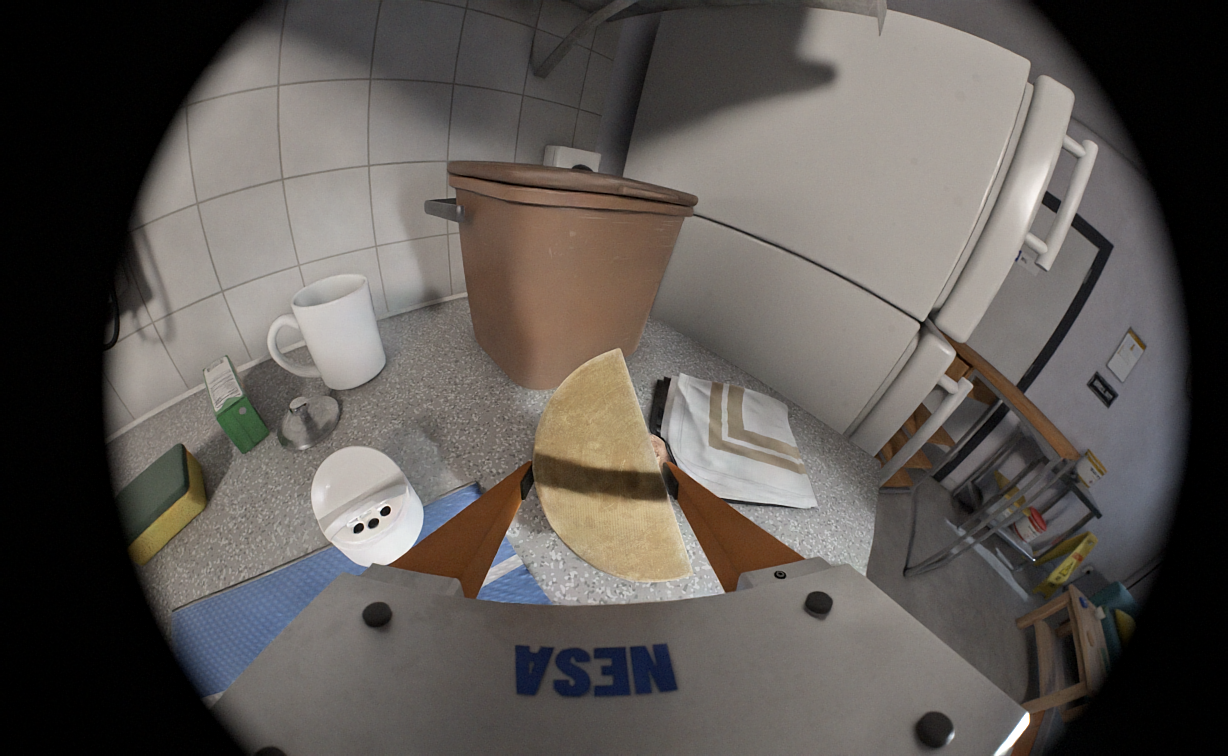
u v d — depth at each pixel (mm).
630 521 149
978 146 161
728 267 431
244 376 178
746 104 307
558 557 176
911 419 1387
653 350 405
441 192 300
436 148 259
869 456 332
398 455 195
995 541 1316
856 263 315
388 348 284
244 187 111
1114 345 590
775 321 417
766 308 418
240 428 124
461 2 150
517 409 268
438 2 135
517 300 222
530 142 345
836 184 290
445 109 235
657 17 315
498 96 268
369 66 140
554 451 157
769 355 442
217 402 109
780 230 361
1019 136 125
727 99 317
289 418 168
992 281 210
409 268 324
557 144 376
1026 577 1044
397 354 281
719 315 473
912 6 527
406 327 322
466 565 73
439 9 142
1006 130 129
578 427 162
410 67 172
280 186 144
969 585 1033
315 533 125
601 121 408
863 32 171
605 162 471
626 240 244
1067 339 857
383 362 256
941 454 1685
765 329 431
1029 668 526
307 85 106
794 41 225
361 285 222
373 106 174
